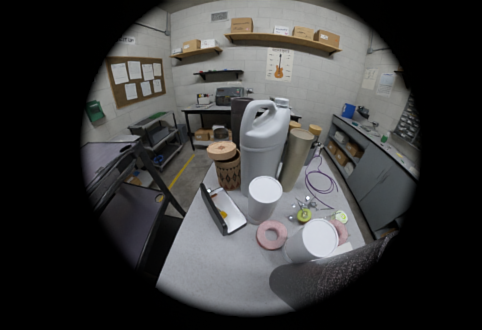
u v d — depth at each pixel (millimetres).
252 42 1446
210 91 2001
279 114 295
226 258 231
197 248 243
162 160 1583
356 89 1566
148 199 508
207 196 309
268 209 260
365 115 1388
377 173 861
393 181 630
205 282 164
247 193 403
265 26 1260
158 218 436
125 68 818
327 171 561
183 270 178
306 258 154
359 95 1566
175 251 218
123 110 986
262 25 1254
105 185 185
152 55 1171
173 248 224
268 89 1895
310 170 571
